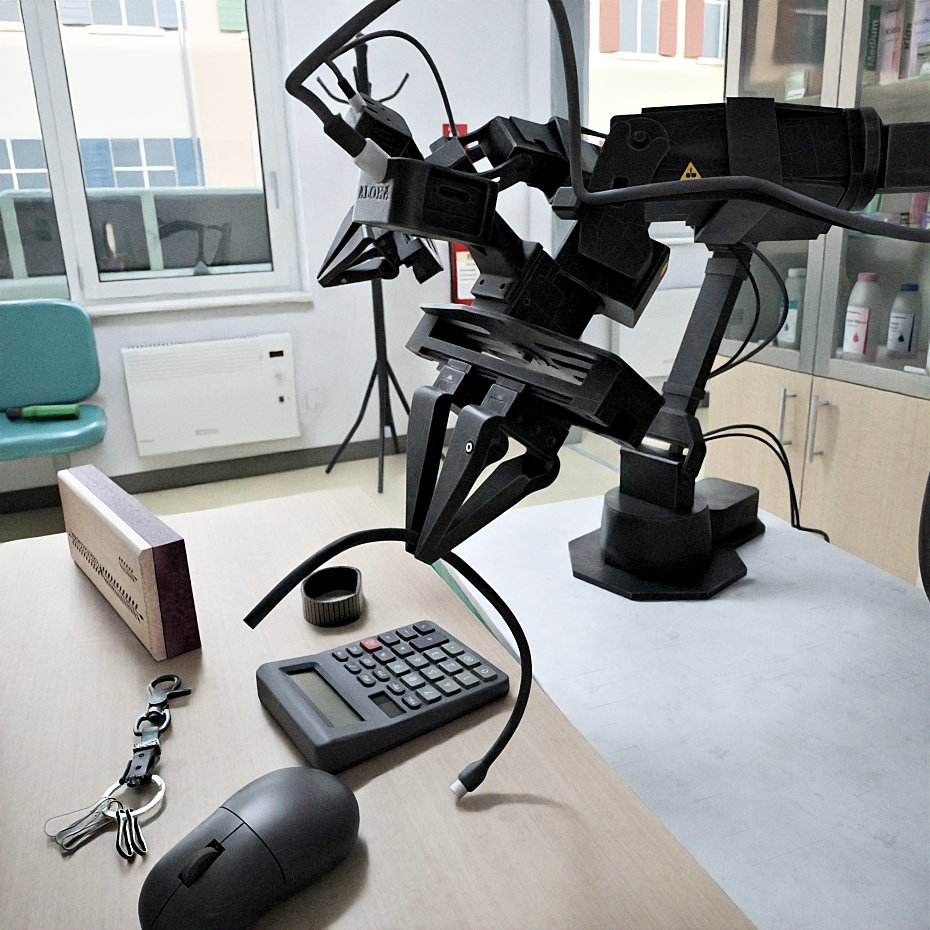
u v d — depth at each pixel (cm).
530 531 104.8
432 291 351.3
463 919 34.6
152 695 51.2
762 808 54.5
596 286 35.2
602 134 71.2
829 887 47.8
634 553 88.3
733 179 32.4
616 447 363.7
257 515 84.6
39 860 38.5
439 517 34.6
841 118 34.4
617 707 66.6
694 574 88.6
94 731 48.7
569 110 31.6
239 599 65.6
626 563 89.6
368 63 314.4
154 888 33.7
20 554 76.3
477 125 339.2
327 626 60.4
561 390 31.6
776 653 73.8
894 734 61.6
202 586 68.2
